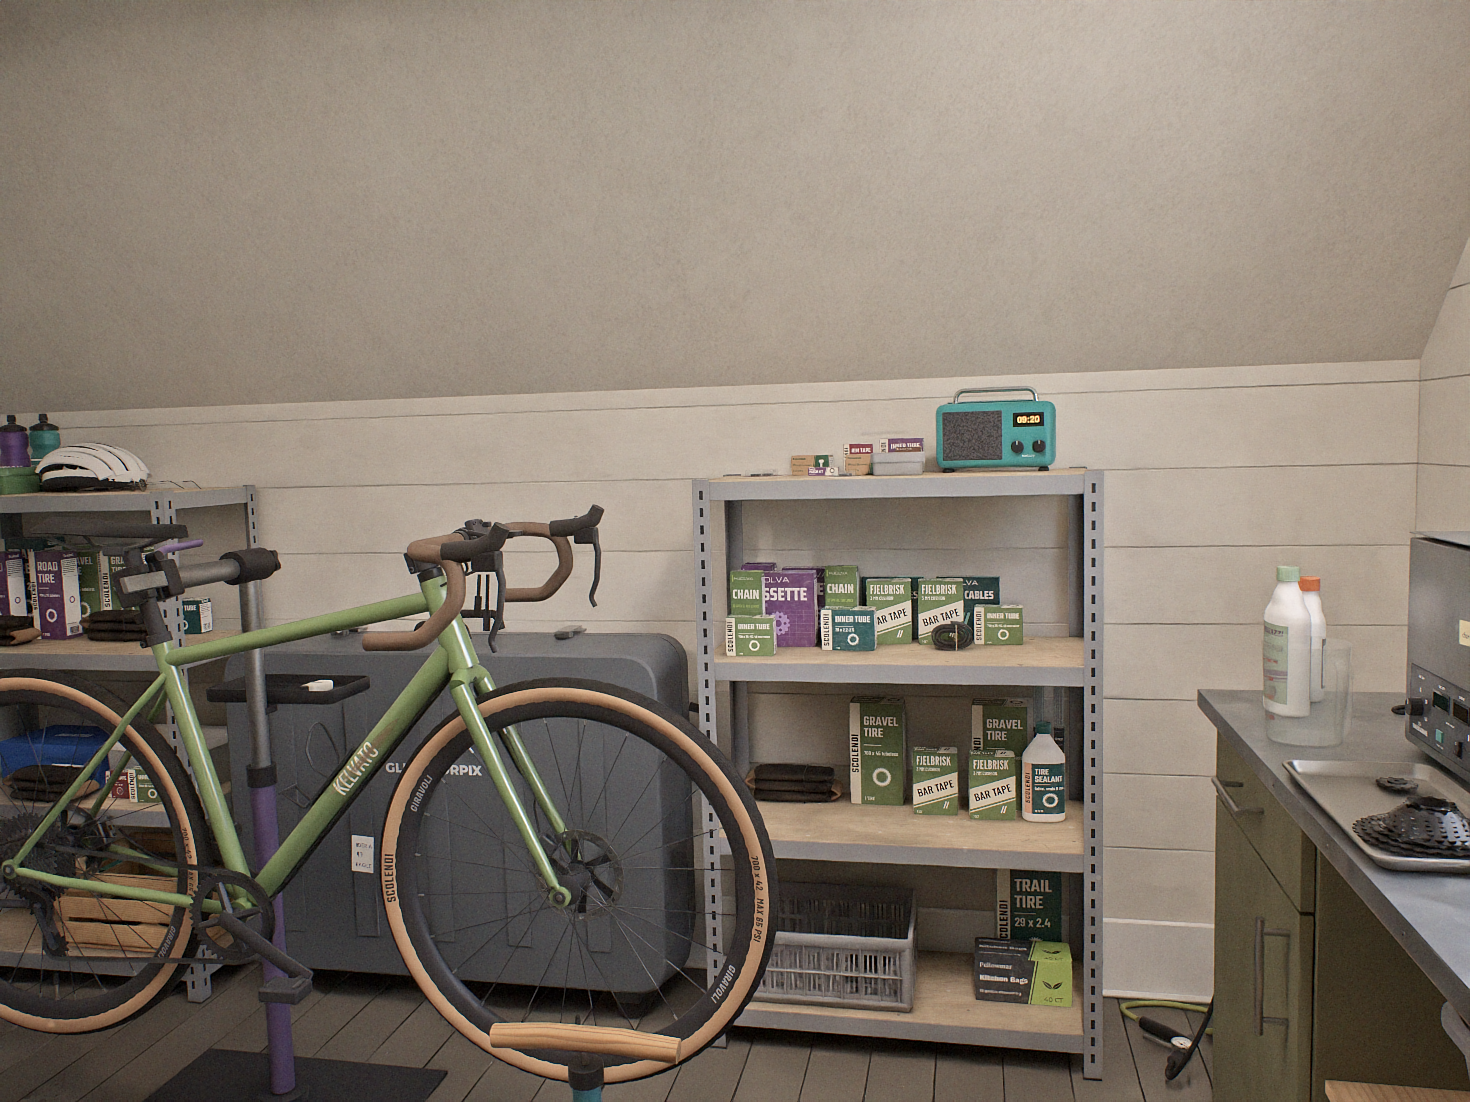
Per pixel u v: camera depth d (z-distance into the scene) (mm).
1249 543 2596
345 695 2357
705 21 2097
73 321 2922
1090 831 2335
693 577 2877
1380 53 1990
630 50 2159
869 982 2605
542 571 2960
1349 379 2520
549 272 2602
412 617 3050
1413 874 1141
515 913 2669
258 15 2199
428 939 1930
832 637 2557
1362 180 2179
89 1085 2475
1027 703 2735
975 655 2455
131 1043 2648
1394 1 1920
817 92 2178
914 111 2184
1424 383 2468
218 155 2465
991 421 2468
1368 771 1461
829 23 2071
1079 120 2156
